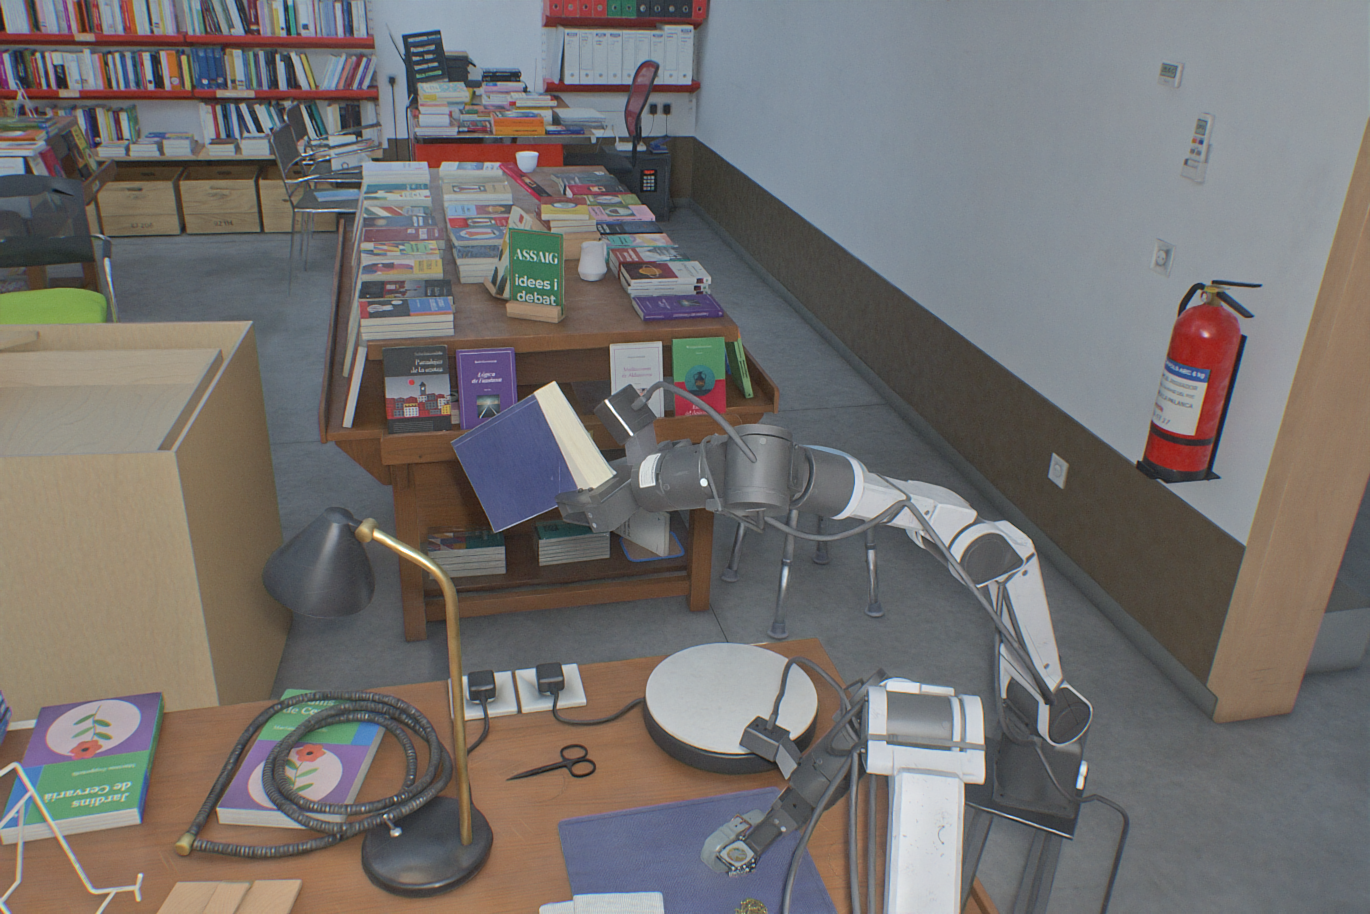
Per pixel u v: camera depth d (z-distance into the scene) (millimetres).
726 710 1424
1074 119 3347
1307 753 2816
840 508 1015
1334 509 2681
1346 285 2408
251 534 2724
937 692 948
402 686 1517
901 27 4429
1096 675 3078
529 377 2862
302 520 3688
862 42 4803
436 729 1440
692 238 7062
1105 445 3291
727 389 3129
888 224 4678
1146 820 2583
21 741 1392
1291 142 2542
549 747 1417
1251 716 2927
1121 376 3213
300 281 5983
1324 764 2781
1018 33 3611
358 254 3668
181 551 2224
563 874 1232
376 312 2724
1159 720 2912
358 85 6767
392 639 3111
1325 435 2574
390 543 1085
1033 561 1144
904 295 4548
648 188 7280
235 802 1278
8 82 6333
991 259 3878
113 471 2134
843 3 4973
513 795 1338
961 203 4057
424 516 3305
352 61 6737
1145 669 3111
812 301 5585
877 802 1350
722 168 6965
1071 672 3087
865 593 3411
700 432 2857
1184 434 2755
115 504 2162
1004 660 1278
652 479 1038
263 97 6868
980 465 4032
